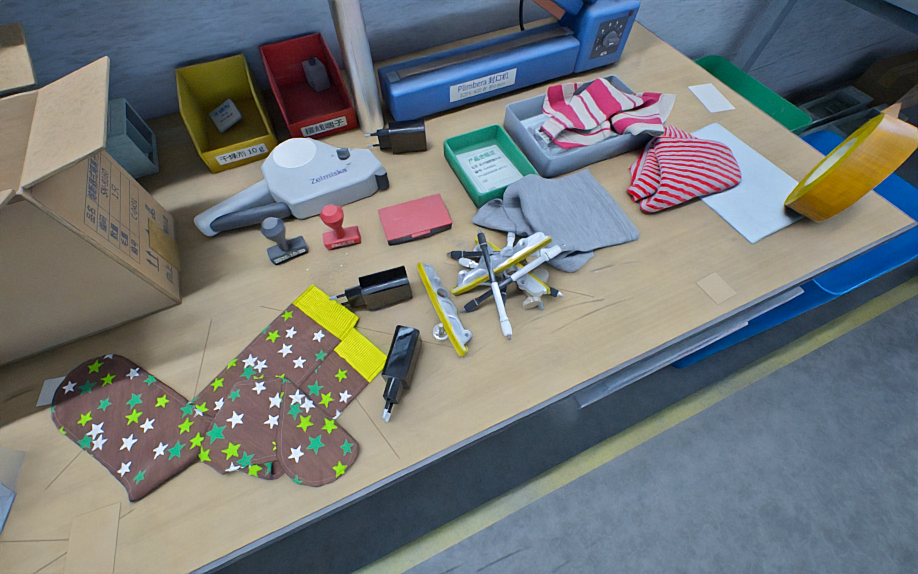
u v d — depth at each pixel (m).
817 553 0.918
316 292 0.448
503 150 0.568
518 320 0.430
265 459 0.349
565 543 0.936
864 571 0.899
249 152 0.554
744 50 1.064
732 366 1.157
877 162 0.398
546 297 0.445
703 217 0.502
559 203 0.498
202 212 0.520
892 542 0.927
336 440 0.358
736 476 1.005
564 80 0.664
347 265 0.472
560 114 0.557
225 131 0.600
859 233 0.485
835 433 1.056
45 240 0.317
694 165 0.499
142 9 0.521
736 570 0.904
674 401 1.106
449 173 0.551
